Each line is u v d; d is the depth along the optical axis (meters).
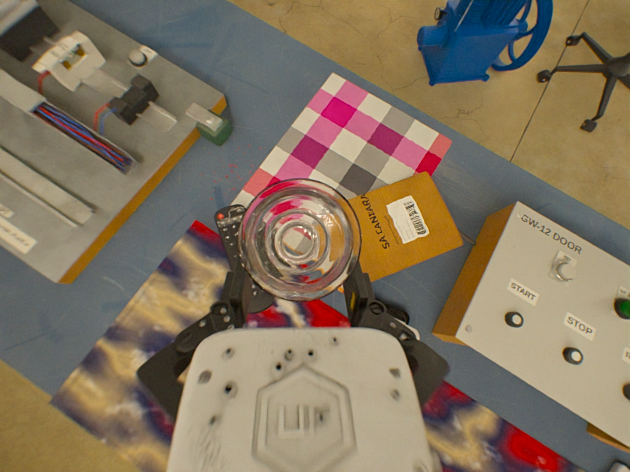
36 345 0.419
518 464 0.423
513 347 0.393
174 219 0.480
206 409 0.111
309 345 0.133
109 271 0.452
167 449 0.397
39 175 0.445
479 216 0.522
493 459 0.423
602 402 0.383
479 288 0.411
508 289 0.414
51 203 0.441
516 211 0.446
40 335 0.422
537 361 0.391
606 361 0.398
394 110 0.564
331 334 0.138
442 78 1.638
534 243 0.435
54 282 0.442
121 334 0.429
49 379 0.409
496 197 0.535
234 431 0.105
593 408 0.381
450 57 1.497
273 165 0.517
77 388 0.407
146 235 0.470
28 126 0.472
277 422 0.109
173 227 0.477
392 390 0.121
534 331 0.401
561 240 0.439
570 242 0.440
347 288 0.202
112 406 0.405
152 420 0.404
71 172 0.457
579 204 0.544
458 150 0.555
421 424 0.114
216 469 0.097
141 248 0.465
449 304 0.460
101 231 0.438
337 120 0.550
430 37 1.450
